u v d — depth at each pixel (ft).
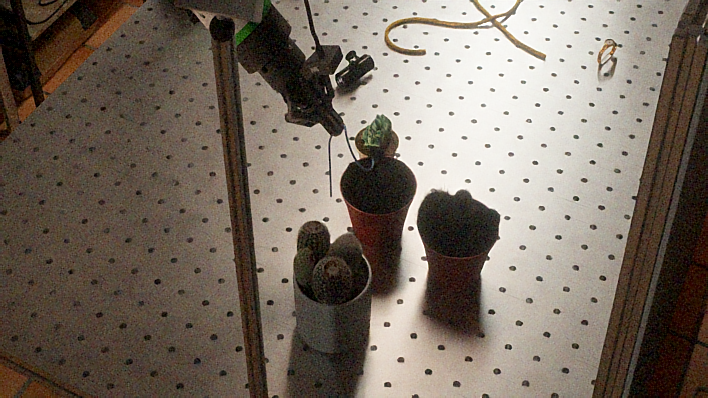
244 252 4.281
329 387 5.505
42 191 6.495
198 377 5.549
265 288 5.964
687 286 9.740
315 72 5.553
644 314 3.294
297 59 5.640
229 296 5.924
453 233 5.744
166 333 5.747
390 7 7.798
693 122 2.808
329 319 5.447
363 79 7.228
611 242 6.197
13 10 10.423
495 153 6.721
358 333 5.601
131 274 6.035
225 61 3.682
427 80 7.220
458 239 5.762
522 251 6.151
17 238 6.227
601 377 3.554
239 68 7.313
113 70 7.324
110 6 12.585
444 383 5.521
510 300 5.901
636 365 3.462
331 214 6.357
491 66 7.322
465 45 7.488
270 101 7.072
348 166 6.049
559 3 7.830
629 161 6.668
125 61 7.370
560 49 7.452
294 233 6.252
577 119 6.942
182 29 7.621
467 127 6.890
